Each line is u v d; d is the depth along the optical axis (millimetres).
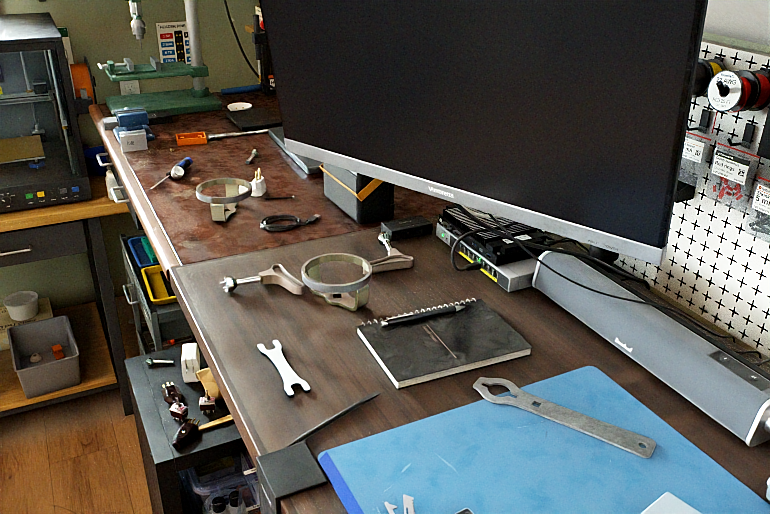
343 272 1216
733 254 1059
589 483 790
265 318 1083
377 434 855
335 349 1014
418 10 854
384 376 960
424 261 1256
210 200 1372
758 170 995
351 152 1060
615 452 834
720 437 863
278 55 1052
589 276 1076
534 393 930
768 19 920
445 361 969
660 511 718
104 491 2359
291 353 1003
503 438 852
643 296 1037
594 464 816
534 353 1013
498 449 836
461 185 954
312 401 911
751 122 991
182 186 1561
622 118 759
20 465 2457
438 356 979
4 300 2797
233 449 1486
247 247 1304
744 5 932
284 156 1744
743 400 841
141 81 2806
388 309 1112
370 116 996
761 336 1043
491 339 1018
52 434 2597
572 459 823
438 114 917
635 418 889
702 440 858
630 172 786
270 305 1117
